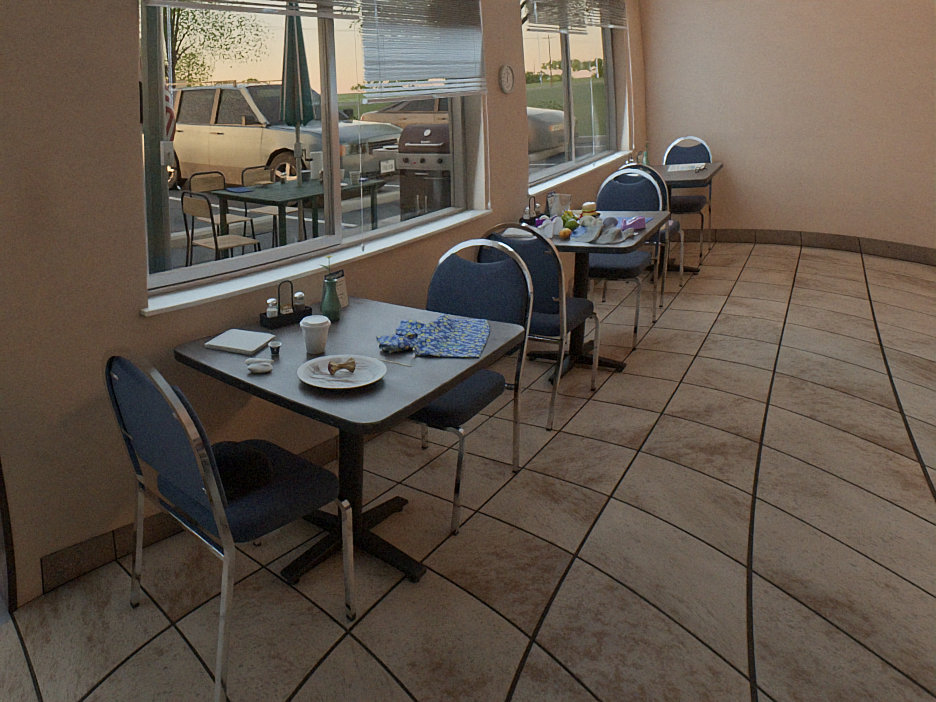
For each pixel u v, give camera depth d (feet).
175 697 3.831
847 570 4.811
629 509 5.328
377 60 8.437
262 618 4.428
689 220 14.873
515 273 6.774
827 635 4.351
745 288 10.646
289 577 4.791
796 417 6.541
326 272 7.586
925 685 4.213
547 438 6.946
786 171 13.001
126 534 5.304
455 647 4.096
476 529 5.356
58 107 5.759
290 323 6.474
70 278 5.564
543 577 4.643
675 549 4.852
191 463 4.020
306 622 4.370
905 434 6.370
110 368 4.828
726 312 9.716
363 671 3.955
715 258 12.894
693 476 5.693
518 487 5.976
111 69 6.156
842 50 12.266
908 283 10.180
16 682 3.970
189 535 5.641
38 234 5.446
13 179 5.385
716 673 4.028
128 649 4.166
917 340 8.277
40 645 4.207
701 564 4.724
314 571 4.980
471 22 10.160
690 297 10.852
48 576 4.723
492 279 6.946
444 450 7.148
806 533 5.071
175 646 4.184
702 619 4.321
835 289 9.995
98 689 3.897
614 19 14.715
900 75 11.445
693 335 9.091
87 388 5.449
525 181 11.007
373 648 4.114
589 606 4.373
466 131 10.434
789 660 4.166
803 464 5.828
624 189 10.935
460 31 9.846
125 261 5.947
